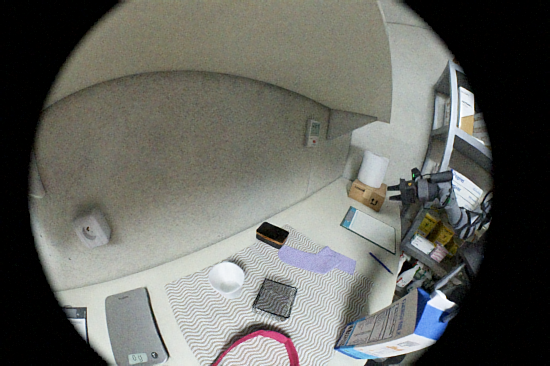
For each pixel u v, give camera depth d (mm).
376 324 97
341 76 172
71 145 73
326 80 215
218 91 249
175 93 195
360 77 146
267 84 314
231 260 378
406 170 627
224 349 143
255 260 386
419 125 448
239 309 243
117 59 54
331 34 69
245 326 203
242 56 153
